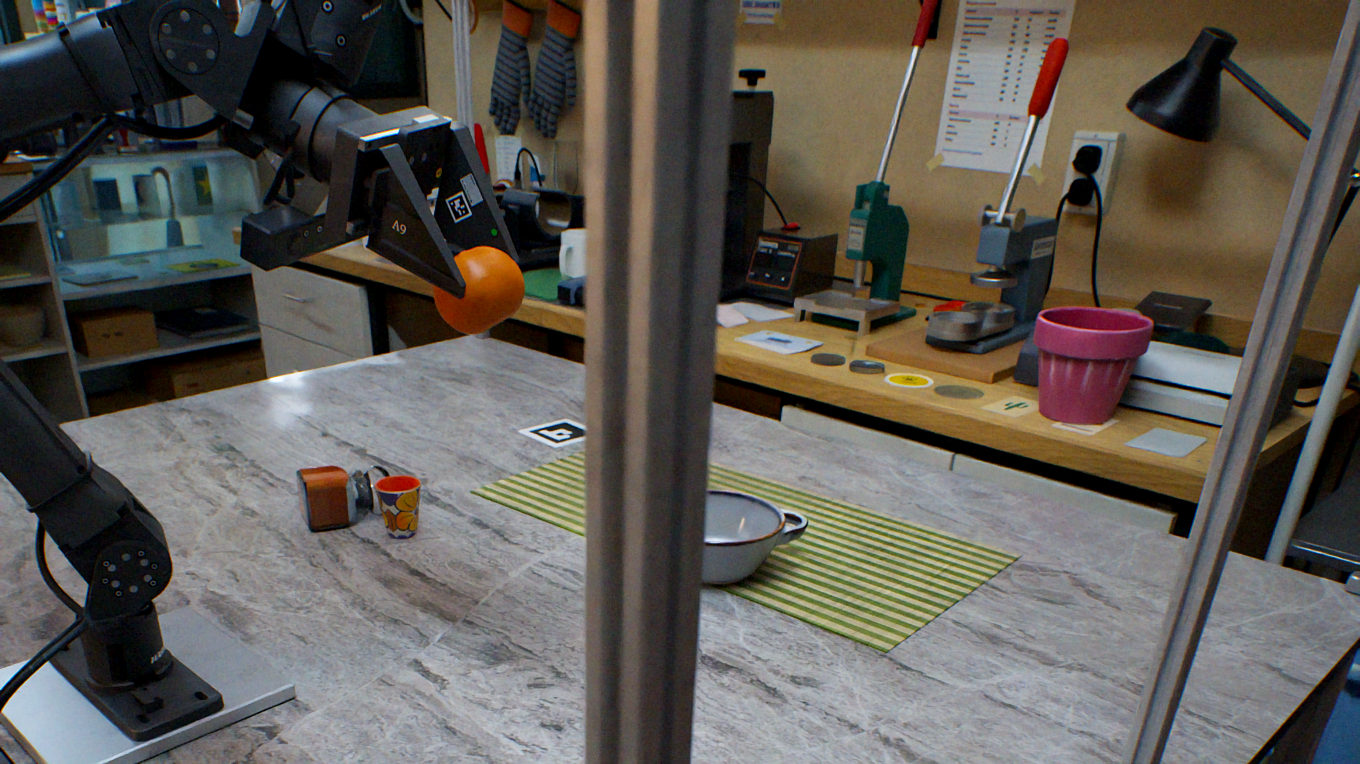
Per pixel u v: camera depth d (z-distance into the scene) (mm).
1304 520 1468
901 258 1926
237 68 713
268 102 745
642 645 242
